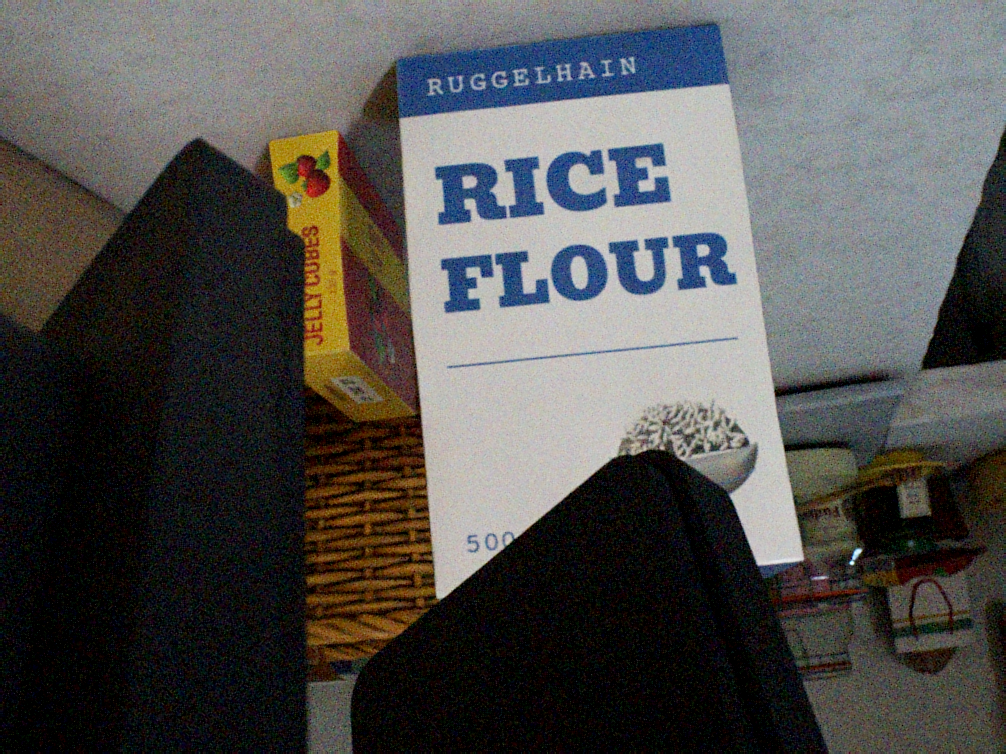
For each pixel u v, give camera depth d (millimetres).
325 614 517
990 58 357
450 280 310
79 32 299
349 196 377
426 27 315
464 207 315
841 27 333
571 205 314
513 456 298
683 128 318
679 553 65
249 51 318
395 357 414
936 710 1484
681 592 63
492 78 325
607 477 73
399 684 79
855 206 473
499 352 305
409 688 78
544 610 71
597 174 316
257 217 52
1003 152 1621
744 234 309
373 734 78
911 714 1491
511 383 303
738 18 325
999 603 1492
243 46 315
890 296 604
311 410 558
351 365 365
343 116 361
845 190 456
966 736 1466
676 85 321
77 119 344
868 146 417
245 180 54
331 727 1077
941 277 579
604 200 314
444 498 296
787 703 59
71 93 329
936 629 1417
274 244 52
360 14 305
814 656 1326
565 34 326
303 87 340
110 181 387
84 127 350
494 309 308
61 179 372
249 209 52
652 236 311
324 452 546
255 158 383
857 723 1508
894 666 1511
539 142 319
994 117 402
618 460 73
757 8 321
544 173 317
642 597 65
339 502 536
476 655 74
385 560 517
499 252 312
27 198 340
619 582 67
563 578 71
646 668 62
